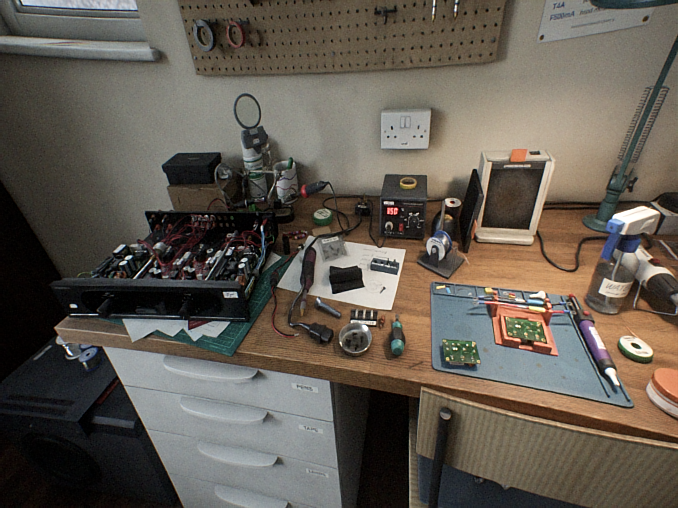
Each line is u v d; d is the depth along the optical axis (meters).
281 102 1.071
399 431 1.334
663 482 0.487
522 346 0.627
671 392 0.526
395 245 0.908
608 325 0.663
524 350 0.625
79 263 1.668
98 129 1.285
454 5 0.843
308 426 0.749
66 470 1.241
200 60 1.050
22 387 1.121
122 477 1.172
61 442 1.122
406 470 1.230
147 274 0.850
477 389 0.576
